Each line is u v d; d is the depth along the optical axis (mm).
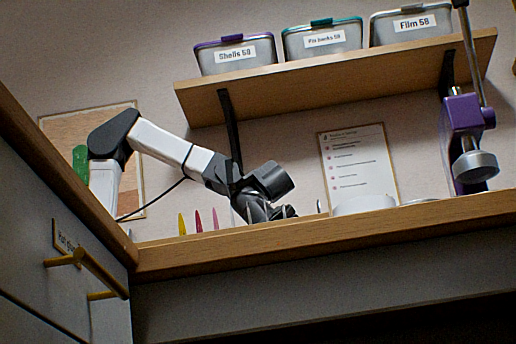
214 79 1712
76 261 708
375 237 1031
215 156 1557
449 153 1274
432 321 1587
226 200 1817
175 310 1065
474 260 1045
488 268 1039
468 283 1034
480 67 1798
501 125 1811
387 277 1050
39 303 680
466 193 1261
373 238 1034
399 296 1038
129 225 1821
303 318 1042
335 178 1803
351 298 1045
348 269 1060
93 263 721
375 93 1848
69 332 753
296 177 1819
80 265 816
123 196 1846
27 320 645
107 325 888
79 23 2054
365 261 1062
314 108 1877
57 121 1944
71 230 812
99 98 1960
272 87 1759
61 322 730
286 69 1701
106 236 922
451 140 1241
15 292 630
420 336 1588
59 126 1937
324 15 1978
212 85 1717
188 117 1836
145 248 1054
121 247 966
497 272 1036
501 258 1042
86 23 2051
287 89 1776
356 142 1831
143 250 1053
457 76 1823
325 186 1799
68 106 1961
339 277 1057
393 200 1414
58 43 2038
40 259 702
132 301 1077
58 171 752
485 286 1030
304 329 1496
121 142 1640
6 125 652
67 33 2046
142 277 1060
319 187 1804
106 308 896
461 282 1036
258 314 1051
